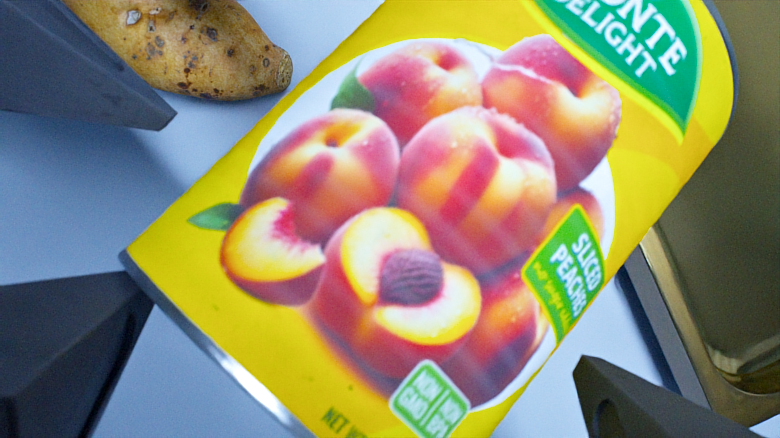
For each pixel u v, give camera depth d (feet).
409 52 0.340
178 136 0.977
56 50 0.350
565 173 0.324
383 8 0.391
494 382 0.324
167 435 1.003
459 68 0.327
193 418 1.003
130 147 0.975
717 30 0.362
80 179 0.975
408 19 0.358
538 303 0.328
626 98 0.337
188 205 0.338
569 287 0.341
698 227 0.954
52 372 0.220
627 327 1.020
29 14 0.339
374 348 0.288
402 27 0.356
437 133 0.313
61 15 0.382
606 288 1.015
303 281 0.289
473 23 0.339
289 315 0.284
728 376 0.948
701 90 0.364
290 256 0.293
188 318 0.287
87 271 0.984
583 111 0.328
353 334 0.286
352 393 0.283
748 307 0.964
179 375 0.998
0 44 0.340
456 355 0.304
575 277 0.341
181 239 0.317
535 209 0.317
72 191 0.976
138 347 0.993
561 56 0.330
